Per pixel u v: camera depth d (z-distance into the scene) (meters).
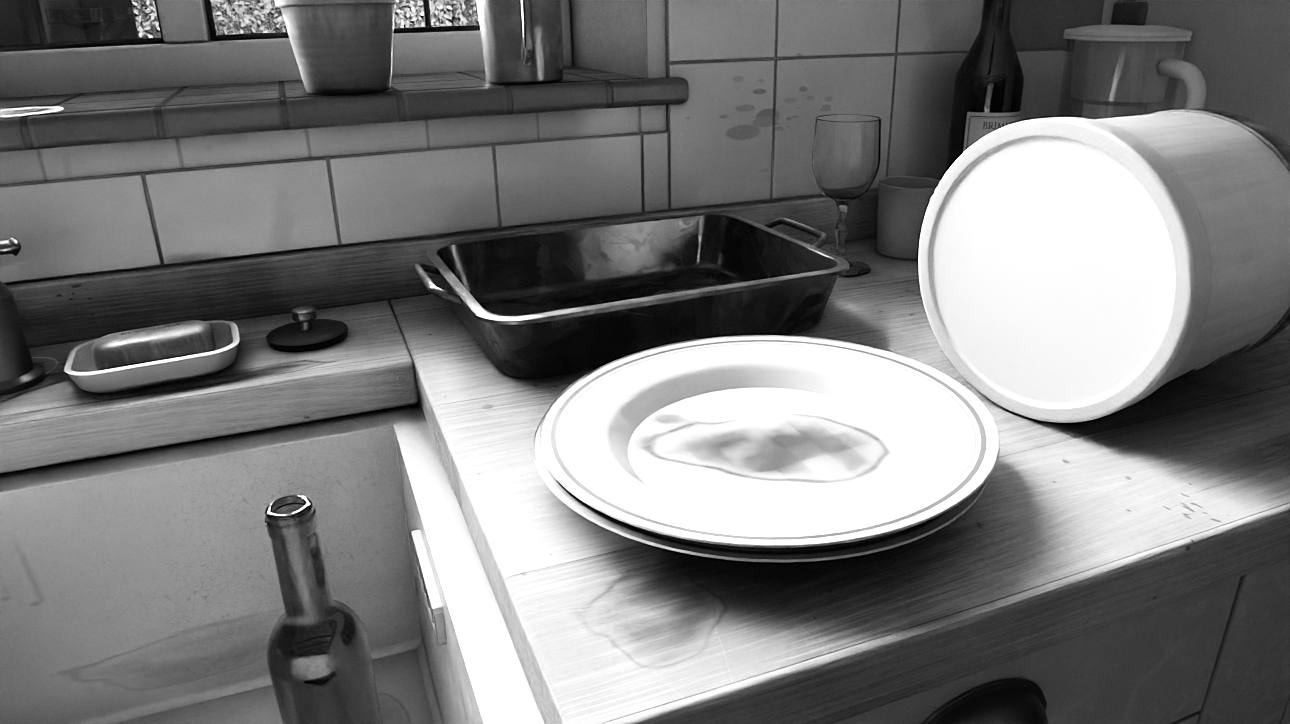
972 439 0.487
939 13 0.983
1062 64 1.072
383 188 0.826
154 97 0.827
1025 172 0.550
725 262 0.913
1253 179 0.533
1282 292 0.554
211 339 0.696
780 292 0.709
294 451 0.670
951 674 0.408
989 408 0.604
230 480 0.659
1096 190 0.513
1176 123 0.558
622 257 0.889
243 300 0.804
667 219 0.902
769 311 0.715
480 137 0.849
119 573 0.650
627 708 0.351
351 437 0.683
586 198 0.904
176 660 0.690
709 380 0.603
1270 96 0.917
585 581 0.430
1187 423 0.576
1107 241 0.514
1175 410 0.594
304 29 0.763
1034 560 0.438
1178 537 0.453
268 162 0.783
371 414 0.710
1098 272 0.522
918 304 0.814
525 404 0.624
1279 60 0.902
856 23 0.949
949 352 0.628
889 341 0.726
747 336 0.642
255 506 0.673
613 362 0.610
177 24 0.929
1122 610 0.444
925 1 0.971
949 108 1.032
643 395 0.578
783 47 0.927
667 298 0.659
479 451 0.559
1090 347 0.537
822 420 0.553
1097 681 0.523
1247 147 0.554
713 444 0.530
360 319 0.804
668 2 0.866
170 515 0.650
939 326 0.631
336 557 0.712
